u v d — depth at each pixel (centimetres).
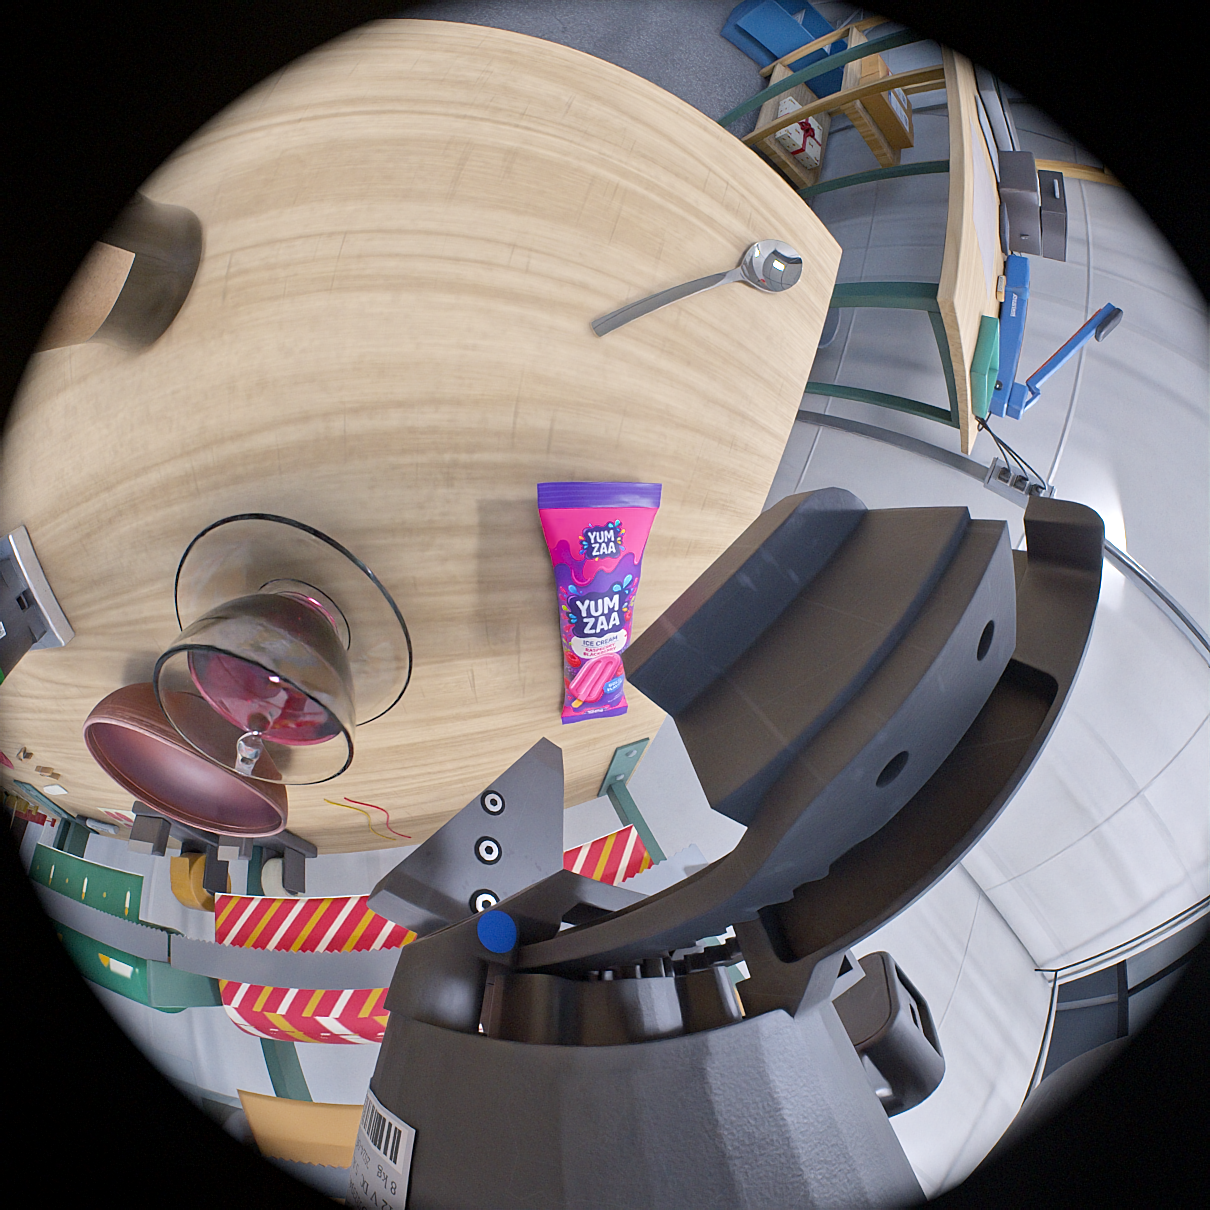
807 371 14.3
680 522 18.1
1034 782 26.8
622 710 24.9
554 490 11.8
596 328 8.8
